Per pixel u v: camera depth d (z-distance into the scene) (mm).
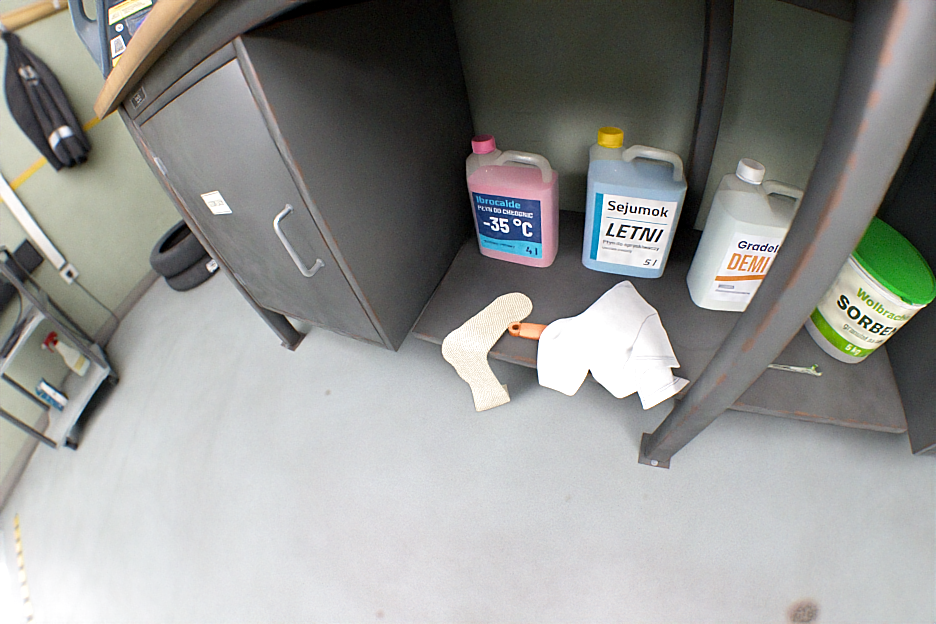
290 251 463
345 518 640
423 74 567
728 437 587
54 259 970
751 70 473
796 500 429
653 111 667
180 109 368
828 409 368
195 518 646
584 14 565
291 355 1005
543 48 665
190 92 334
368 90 453
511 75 749
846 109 118
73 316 1127
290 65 321
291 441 794
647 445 619
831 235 167
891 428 283
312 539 609
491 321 666
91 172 1095
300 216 454
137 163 1347
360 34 401
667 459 575
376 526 621
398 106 527
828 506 382
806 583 299
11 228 721
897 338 347
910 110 74
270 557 578
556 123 803
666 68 576
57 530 549
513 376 825
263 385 939
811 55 362
